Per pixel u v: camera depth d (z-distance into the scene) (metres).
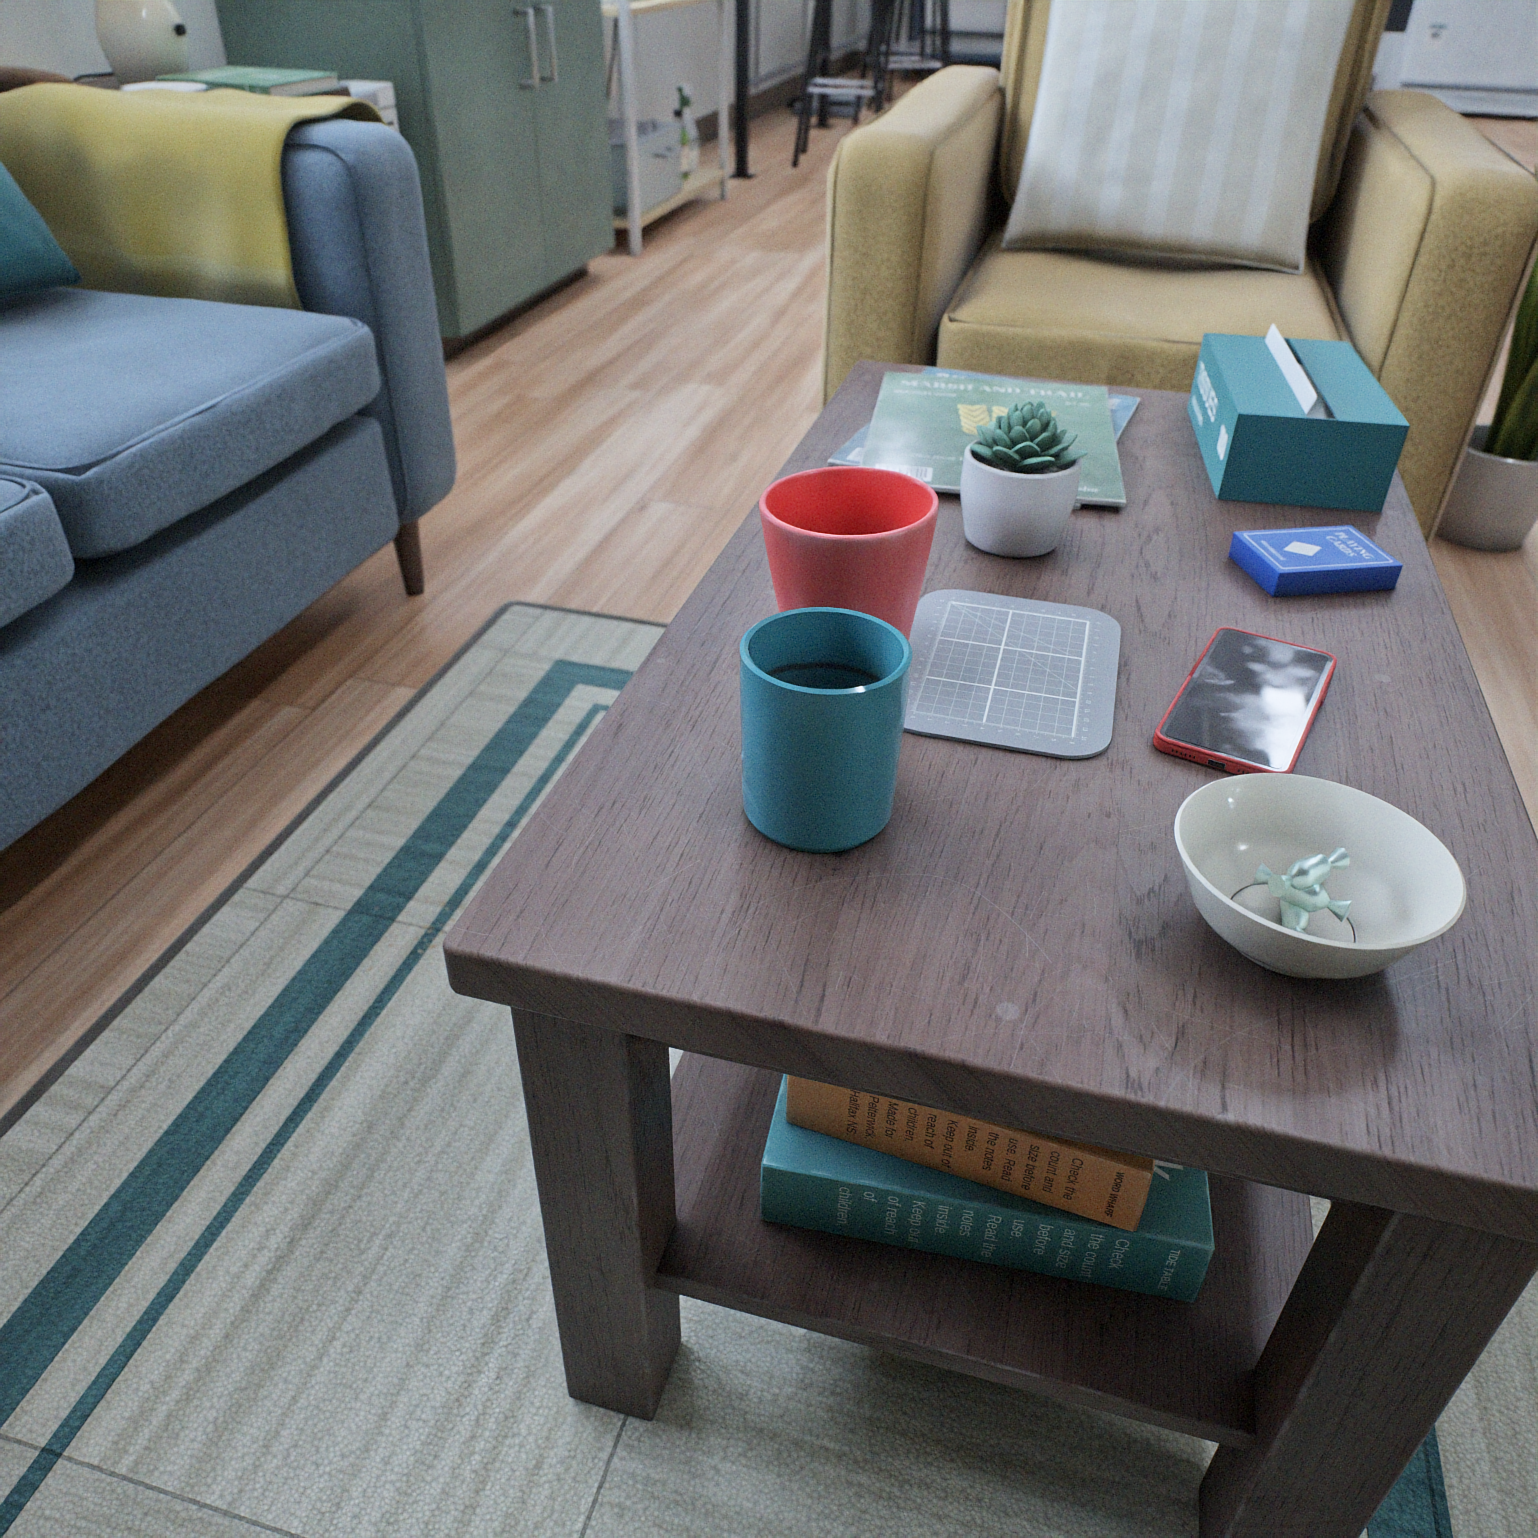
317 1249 0.889
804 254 3.400
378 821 1.298
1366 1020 0.521
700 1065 0.854
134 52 1.791
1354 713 0.719
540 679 1.535
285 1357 0.823
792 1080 0.723
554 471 2.100
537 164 2.662
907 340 1.478
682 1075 0.846
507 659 1.575
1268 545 0.860
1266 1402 0.646
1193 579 0.858
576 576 1.779
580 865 0.595
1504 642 1.664
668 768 0.662
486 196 2.472
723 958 0.545
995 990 0.531
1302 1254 0.742
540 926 0.560
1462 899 0.511
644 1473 0.766
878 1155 0.729
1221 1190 0.778
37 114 1.380
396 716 1.460
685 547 1.864
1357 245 1.510
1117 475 0.985
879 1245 0.742
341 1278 0.871
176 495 1.118
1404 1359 0.555
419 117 2.255
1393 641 0.790
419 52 2.193
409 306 1.454
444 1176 0.941
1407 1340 0.548
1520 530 1.870
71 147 1.378
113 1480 0.759
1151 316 1.437
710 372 2.548
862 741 0.567
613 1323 0.732
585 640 1.617
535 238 2.708
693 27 4.553
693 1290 0.724
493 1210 0.918
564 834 0.614
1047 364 1.428
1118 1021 0.518
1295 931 0.493
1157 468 1.025
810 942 0.554
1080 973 0.541
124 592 1.118
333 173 1.331
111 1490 0.754
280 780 1.362
